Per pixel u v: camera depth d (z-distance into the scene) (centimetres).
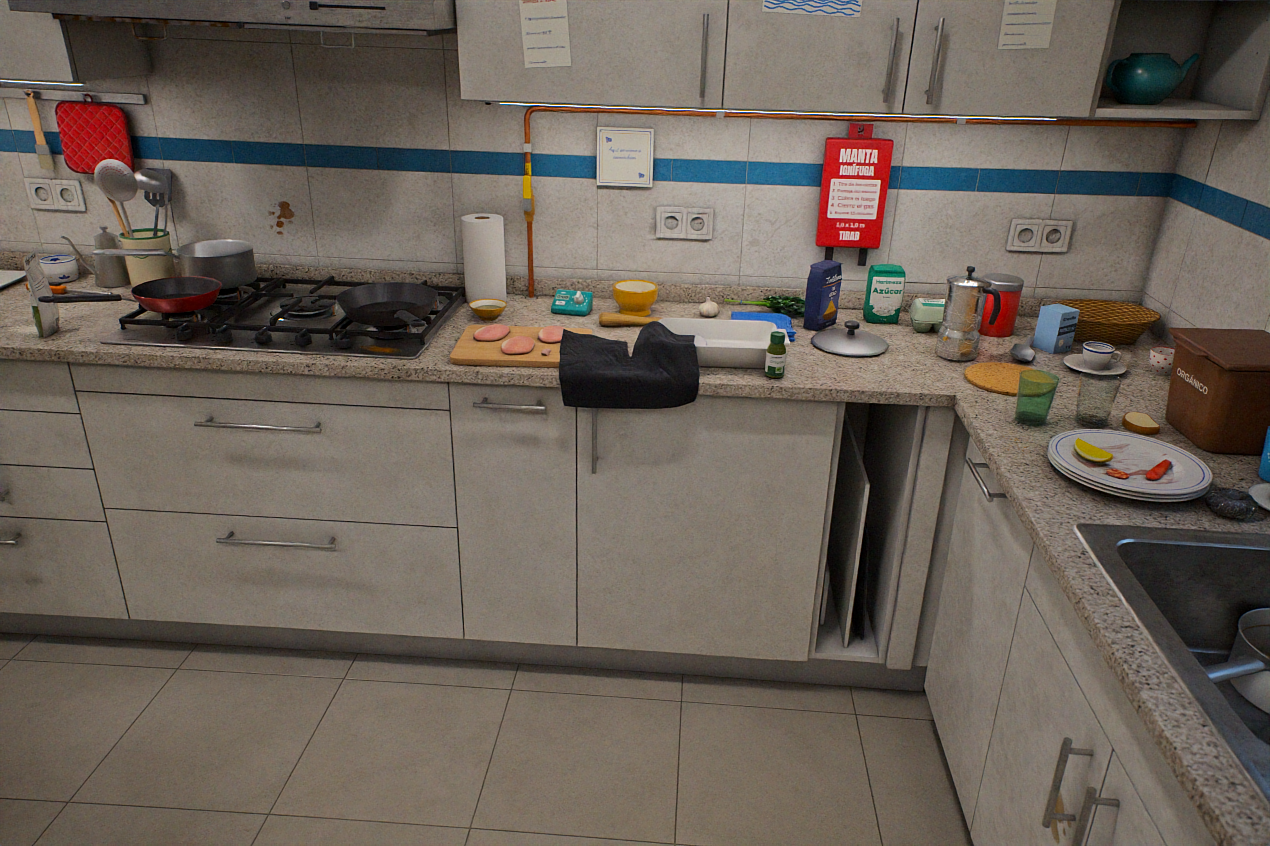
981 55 203.8
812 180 248.9
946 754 212.6
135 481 234.8
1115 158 241.3
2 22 216.8
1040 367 221.7
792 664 250.6
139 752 225.7
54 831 205.0
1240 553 149.9
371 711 239.4
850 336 230.5
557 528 231.3
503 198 257.0
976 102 207.6
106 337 223.3
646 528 229.4
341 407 222.1
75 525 241.5
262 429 221.2
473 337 226.8
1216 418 177.4
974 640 196.1
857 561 234.4
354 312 220.0
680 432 218.1
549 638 245.1
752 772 223.4
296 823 207.4
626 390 209.0
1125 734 129.2
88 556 245.2
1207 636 155.4
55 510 240.0
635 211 255.7
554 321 244.9
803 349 229.6
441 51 242.8
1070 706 147.3
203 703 241.2
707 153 248.1
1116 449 176.7
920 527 223.5
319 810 210.6
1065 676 149.6
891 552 233.5
